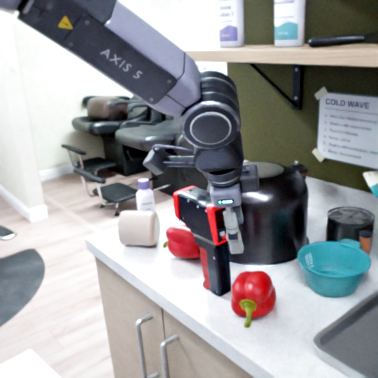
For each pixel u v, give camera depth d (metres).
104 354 1.928
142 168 4.445
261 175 0.888
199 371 0.807
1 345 2.016
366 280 0.811
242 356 0.653
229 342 0.674
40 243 3.028
